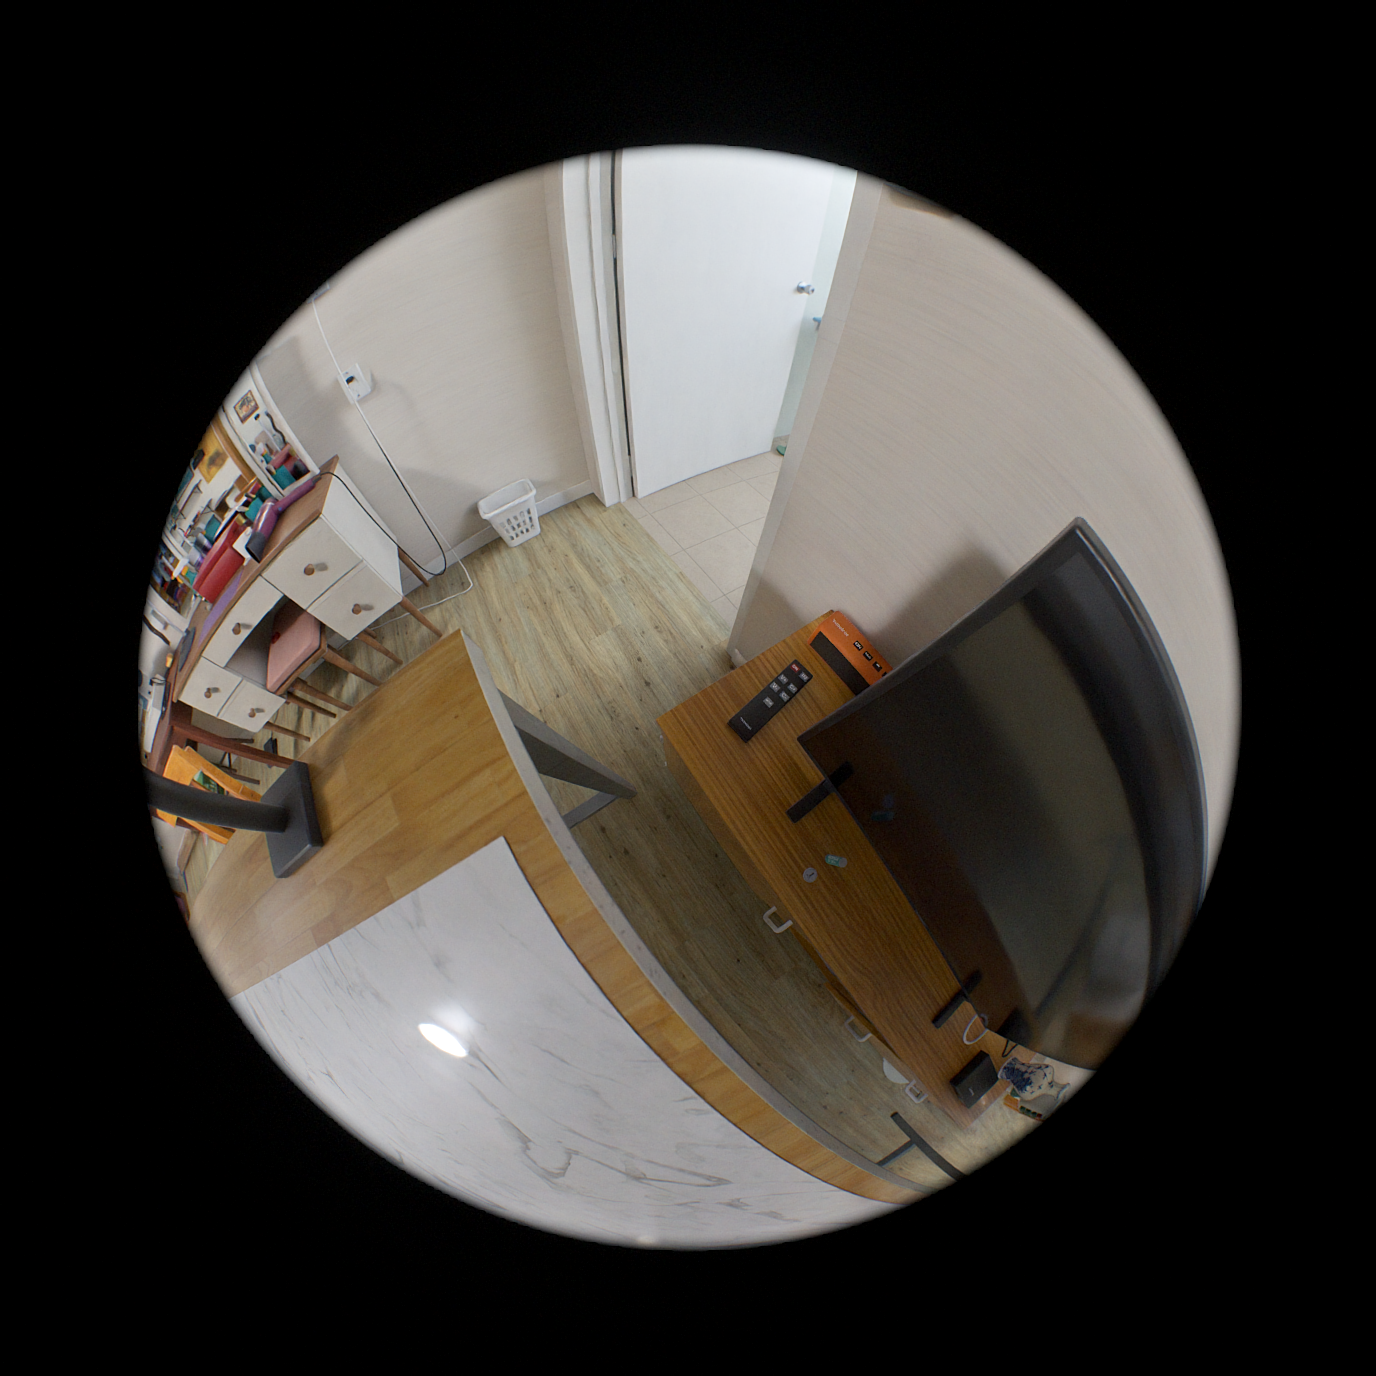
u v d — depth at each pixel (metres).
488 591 1.263
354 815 0.126
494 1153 0.057
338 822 0.123
